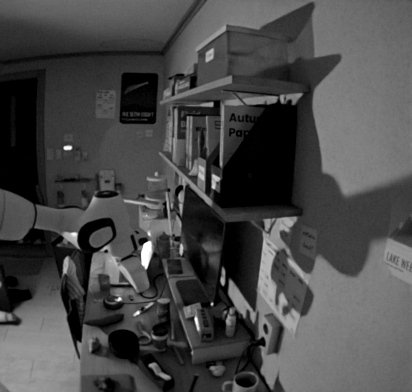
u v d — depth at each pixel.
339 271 0.579
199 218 1.217
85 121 3.059
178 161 1.313
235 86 0.675
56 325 2.075
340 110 0.565
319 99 0.635
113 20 1.885
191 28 1.829
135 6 1.632
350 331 0.518
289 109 0.716
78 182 3.062
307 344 0.672
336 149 0.590
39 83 2.820
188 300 1.221
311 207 0.692
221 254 0.981
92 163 3.177
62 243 2.545
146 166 3.330
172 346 1.062
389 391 0.362
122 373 0.902
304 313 0.702
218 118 0.898
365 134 0.498
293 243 0.773
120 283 1.507
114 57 2.976
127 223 0.810
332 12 0.531
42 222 0.719
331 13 0.536
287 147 0.737
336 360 0.546
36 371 1.519
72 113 3.003
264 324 0.859
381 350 0.417
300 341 0.706
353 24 0.477
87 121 3.064
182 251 1.453
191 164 1.178
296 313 0.737
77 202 3.225
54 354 1.737
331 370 0.556
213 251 1.046
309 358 0.653
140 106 3.167
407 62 0.365
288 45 0.737
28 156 4.435
